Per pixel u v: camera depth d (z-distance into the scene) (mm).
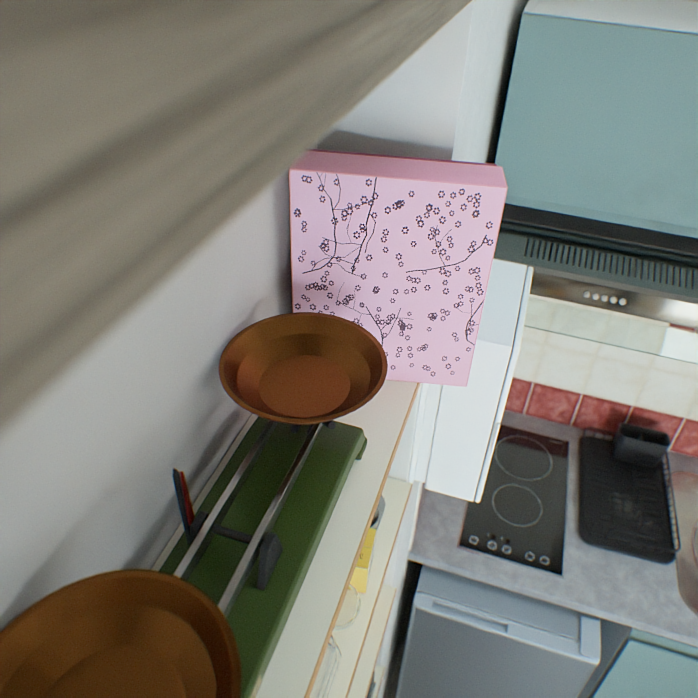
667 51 1020
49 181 114
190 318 572
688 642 1519
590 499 1823
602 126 1117
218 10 156
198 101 157
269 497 619
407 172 679
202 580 544
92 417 459
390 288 753
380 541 1029
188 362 588
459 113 732
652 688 1645
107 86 123
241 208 195
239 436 747
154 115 140
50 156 113
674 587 1614
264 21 181
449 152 752
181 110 150
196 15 147
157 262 155
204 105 160
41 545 433
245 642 503
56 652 414
